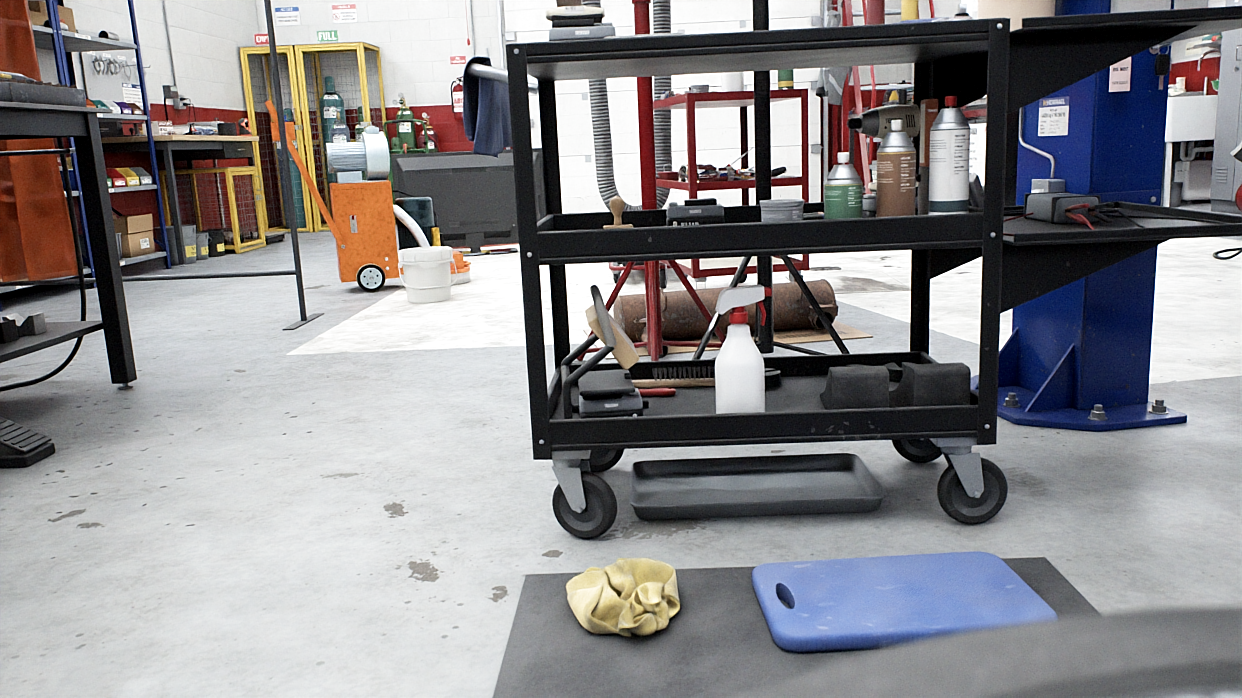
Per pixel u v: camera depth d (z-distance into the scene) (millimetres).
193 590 1679
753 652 1378
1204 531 1731
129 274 6640
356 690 1340
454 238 6838
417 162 6688
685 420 1733
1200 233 1590
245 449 2484
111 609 1622
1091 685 300
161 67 7926
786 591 1515
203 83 8650
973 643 322
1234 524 1756
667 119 4919
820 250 1667
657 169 4971
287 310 4744
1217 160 7434
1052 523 1793
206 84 8707
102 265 3127
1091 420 2341
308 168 9572
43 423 2834
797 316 3588
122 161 7291
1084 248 1664
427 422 2655
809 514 1886
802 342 3446
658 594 1459
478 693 1318
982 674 304
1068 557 1650
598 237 1673
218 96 8936
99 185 3081
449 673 1372
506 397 2884
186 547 1868
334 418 2740
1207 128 7844
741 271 2946
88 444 2597
